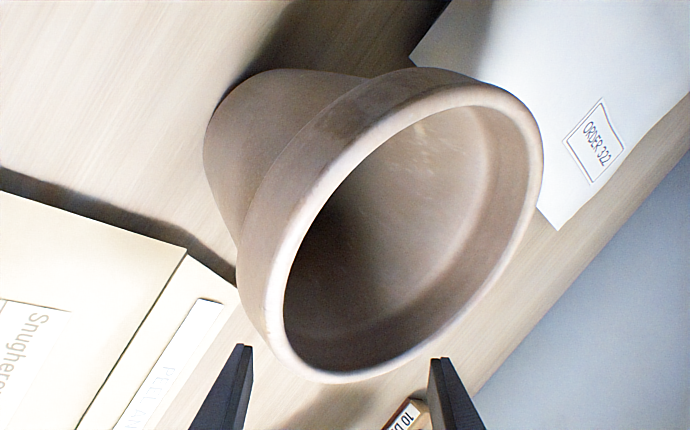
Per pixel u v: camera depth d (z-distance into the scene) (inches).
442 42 10.64
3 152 8.59
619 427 18.65
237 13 9.15
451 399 4.47
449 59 10.86
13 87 8.18
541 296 19.61
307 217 6.51
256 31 9.47
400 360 9.14
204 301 11.48
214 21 9.04
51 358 10.10
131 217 10.25
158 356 11.79
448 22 10.54
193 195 10.62
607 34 12.39
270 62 9.90
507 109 7.13
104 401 11.75
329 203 10.88
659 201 19.61
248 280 7.34
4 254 8.71
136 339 11.25
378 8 10.34
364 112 6.59
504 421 21.00
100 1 8.11
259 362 14.22
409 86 6.74
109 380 11.50
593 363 19.62
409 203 9.98
